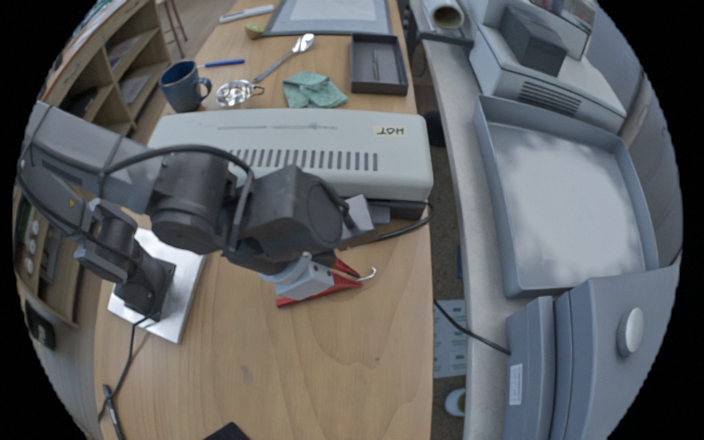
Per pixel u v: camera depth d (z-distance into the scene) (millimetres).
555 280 501
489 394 420
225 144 479
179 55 2232
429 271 512
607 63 1714
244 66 739
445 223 1330
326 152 473
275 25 828
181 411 391
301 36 806
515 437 331
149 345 436
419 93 1979
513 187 586
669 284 280
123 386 393
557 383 314
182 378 418
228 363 436
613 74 1665
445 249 1278
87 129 188
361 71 724
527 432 305
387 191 476
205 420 390
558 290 443
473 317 478
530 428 302
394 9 914
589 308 285
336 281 423
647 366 219
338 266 449
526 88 602
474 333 457
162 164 227
